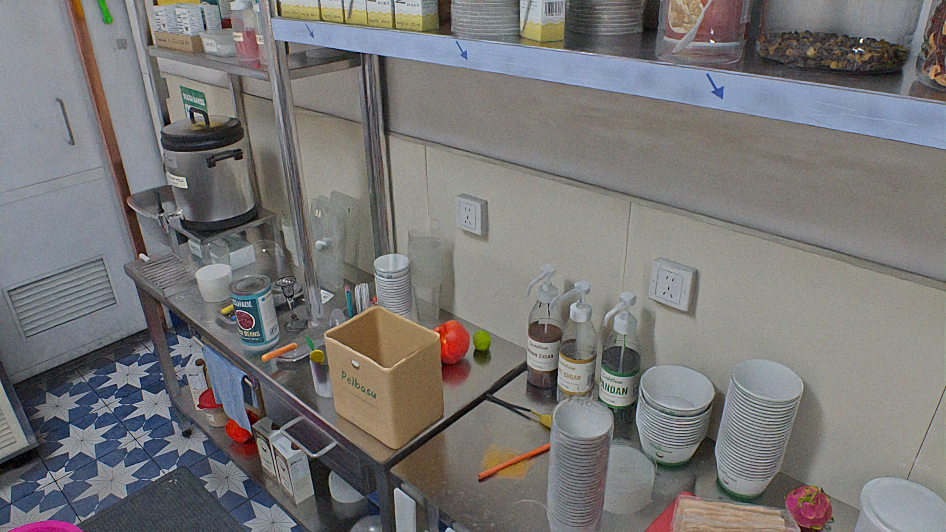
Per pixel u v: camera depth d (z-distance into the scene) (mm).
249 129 2271
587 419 974
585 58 892
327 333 1364
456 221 1634
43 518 2110
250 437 2143
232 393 1808
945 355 987
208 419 2206
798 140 1037
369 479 1428
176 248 2138
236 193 1985
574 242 1434
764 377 1180
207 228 1983
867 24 857
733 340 1244
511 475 1273
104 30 2540
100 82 2582
